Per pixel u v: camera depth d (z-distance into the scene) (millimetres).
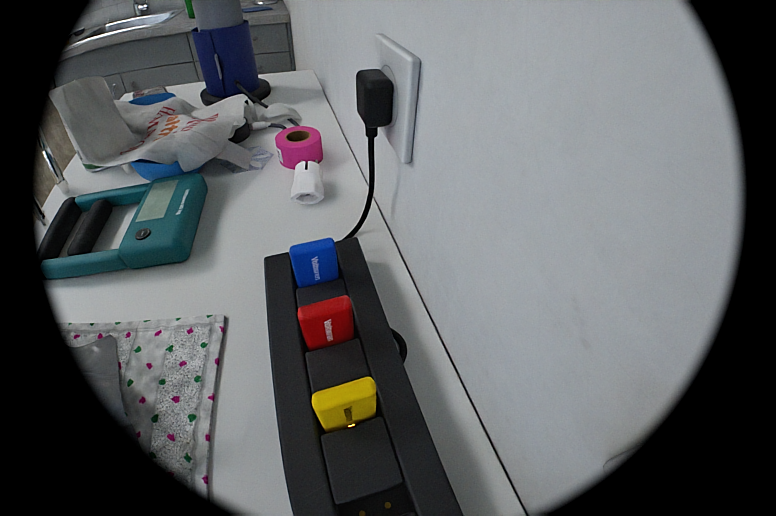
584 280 110
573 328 118
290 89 696
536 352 143
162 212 317
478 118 158
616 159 90
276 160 466
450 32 166
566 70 102
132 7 1561
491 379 191
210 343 242
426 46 196
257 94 629
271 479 175
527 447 160
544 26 106
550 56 107
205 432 190
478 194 170
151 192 343
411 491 152
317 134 455
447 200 208
